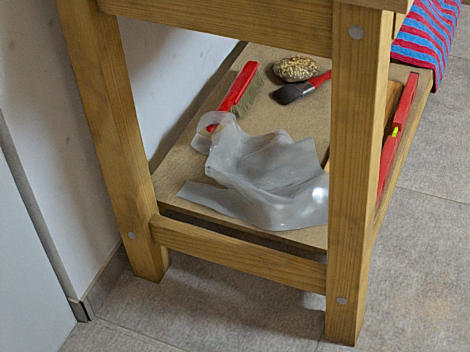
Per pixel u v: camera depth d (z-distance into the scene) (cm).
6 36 100.9
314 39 96.0
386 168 144.9
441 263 160.5
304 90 168.7
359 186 110.0
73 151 127.4
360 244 119.8
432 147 189.0
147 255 147.3
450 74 213.0
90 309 144.8
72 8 104.7
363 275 128.9
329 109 166.3
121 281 154.9
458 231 167.6
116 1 103.4
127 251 149.3
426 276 157.8
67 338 143.2
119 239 153.4
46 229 125.0
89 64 112.2
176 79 162.8
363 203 112.4
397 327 147.8
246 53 182.3
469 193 176.8
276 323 148.1
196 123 161.9
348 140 104.0
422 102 173.6
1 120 106.0
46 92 114.8
